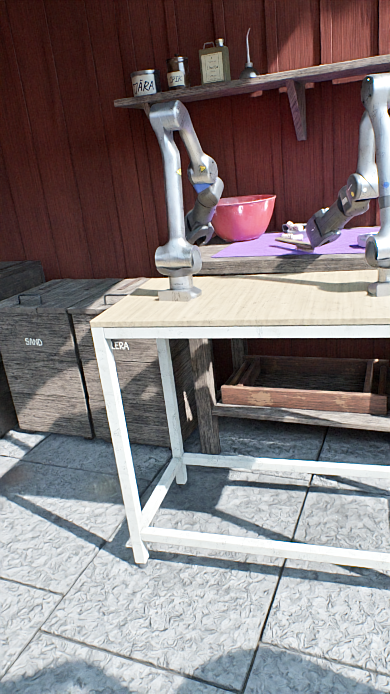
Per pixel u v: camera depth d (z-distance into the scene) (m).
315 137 2.006
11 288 2.396
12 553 1.676
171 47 2.074
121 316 1.294
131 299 1.441
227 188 2.206
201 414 2.001
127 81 2.198
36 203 2.593
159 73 2.023
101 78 2.235
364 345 2.235
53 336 2.136
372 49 1.833
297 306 1.216
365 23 1.812
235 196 2.198
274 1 1.884
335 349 2.282
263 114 2.045
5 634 1.385
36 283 2.551
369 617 1.314
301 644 1.263
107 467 2.090
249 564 1.523
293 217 2.148
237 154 2.139
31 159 2.502
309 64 1.922
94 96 2.268
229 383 2.235
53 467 2.132
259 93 2.023
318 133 1.997
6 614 1.447
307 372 2.180
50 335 2.140
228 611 1.376
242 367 2.188
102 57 2.200
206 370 1.921
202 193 1.511
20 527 1.794
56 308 2.060
